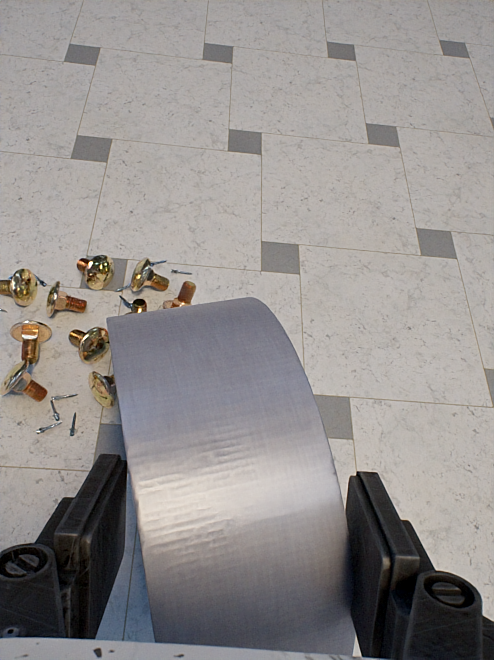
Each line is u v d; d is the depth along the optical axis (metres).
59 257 0.320
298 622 0.136
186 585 0.128
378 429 0.284
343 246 0.349
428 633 0.097
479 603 0.105
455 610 0.103
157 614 0.126
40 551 0.112
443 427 0.289
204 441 0.136
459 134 0.423
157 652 0.080
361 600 0.130
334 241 0.350
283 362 0.152
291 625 0.136
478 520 0.265
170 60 0.433
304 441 0.140
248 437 0.138
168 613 0.127
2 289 0.295
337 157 0.394
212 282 0.322
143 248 0.330
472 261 0.354
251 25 0.471
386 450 0.278
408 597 0.113
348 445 0.278
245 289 0.322
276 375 0.148
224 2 0.486
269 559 0.132
